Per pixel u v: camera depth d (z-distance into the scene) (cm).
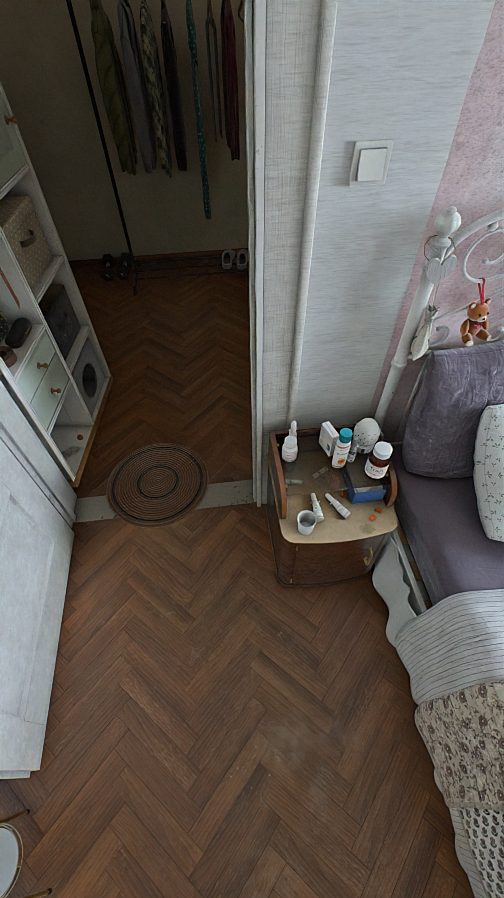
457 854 116.6
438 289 115.0
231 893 115.6
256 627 159.5
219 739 137.6
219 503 193.7
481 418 122.9
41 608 147.2
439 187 93.9
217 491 197.9
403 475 144.7
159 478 202.8
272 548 175.8
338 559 146.3
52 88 251.6
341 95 78.7
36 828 124.6
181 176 296.6
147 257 337.8
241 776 131.5
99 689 147.2
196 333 276.7
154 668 151.2
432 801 127.1
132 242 328.4
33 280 163.1
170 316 289.4
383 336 126.0
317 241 100.3
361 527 135.8
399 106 81.2
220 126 249.3
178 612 163.5
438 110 82.4
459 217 93.4
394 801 127.2
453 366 119.8
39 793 129.6
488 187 95.1
